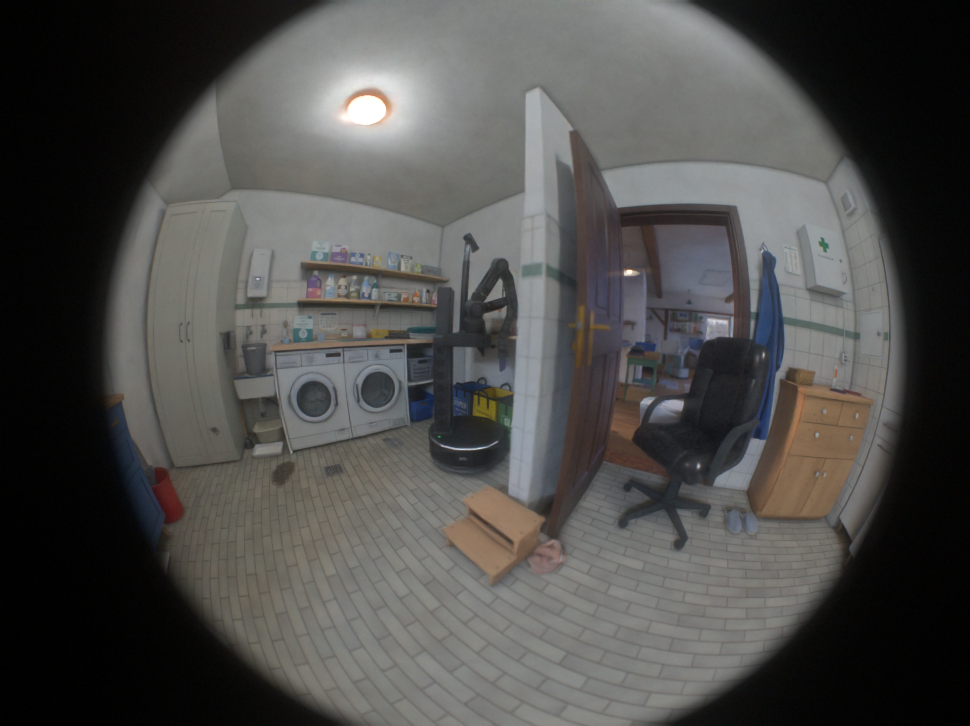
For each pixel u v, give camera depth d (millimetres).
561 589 587
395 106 712
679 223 1246
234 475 666
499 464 1619
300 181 1121
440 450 1430
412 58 366
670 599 385
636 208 1288
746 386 706
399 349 2007
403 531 864
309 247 1572
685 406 1145
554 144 795
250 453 968
